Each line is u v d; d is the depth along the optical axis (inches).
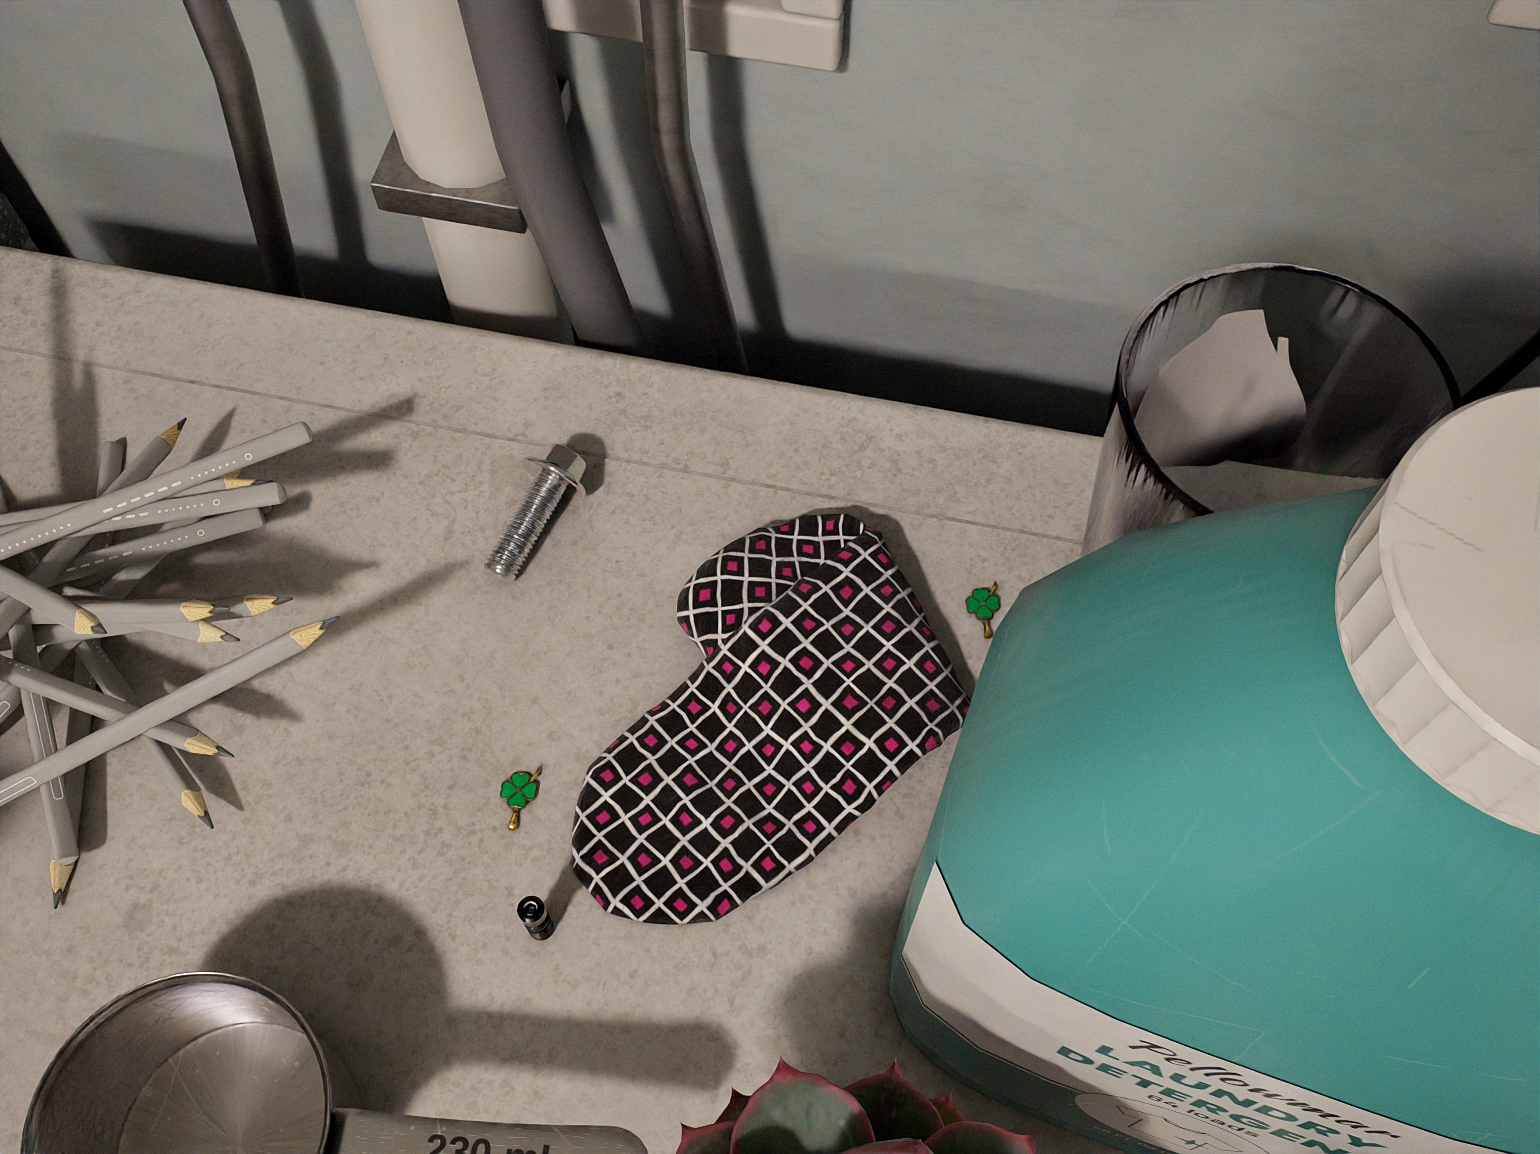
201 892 17.97
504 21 17.22
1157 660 10.29
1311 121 20.43
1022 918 11.41
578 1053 17.09
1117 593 11.23
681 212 21.53
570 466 19.99
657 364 21.77
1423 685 8.02
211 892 17.97
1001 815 11.28
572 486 19.96
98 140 26.49
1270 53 19.57
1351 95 19.90
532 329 24.84
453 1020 17.26
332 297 29.41
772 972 17.54
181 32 23.56
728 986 17.46
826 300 26.20
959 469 20.89
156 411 21.31
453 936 17.73
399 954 17.62
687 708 18.81
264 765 18.75
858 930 17.78
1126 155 21.69
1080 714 10.80
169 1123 16.64
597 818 18.18
